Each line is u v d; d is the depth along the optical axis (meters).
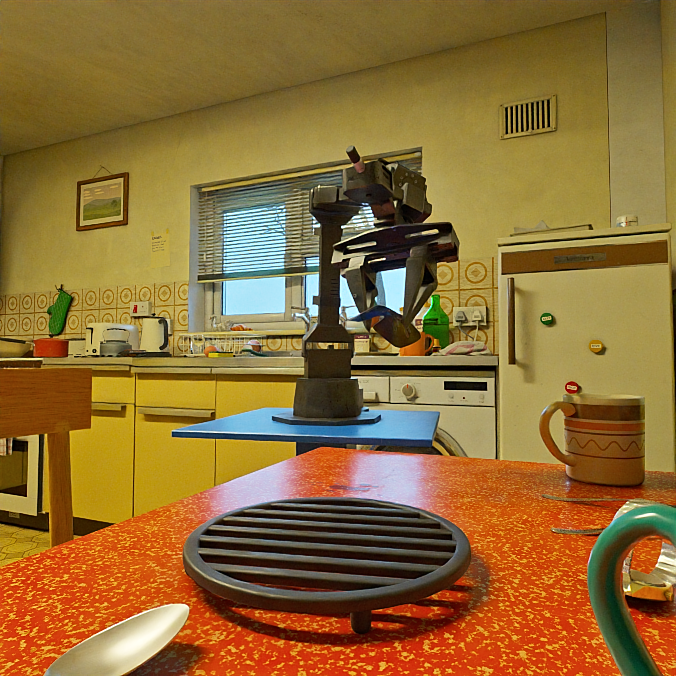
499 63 2.294
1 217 3.609
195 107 2.942
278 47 2.380
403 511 0.372
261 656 0.218
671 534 0.140
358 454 0.696
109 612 0.256
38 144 3.443
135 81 2.669
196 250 3.002
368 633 0.236
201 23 2.211
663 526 0.142
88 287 3.246
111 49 2.395
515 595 0.275
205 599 0.270
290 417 0.944
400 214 0.586
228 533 0.331
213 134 2.906
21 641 0.229
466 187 2.330
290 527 0.344
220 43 2.350
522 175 2.236
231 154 2.851
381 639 0.231
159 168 3.054
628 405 0.516
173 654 0.219
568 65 2.180
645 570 0.308
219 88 2.738
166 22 2.204
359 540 0.315
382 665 0.211
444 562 0.285
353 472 0.582
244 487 0.512
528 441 1.614
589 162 2.133
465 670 0.208
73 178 3.340
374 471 0.588
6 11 2.134
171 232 2.998
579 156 2.149
